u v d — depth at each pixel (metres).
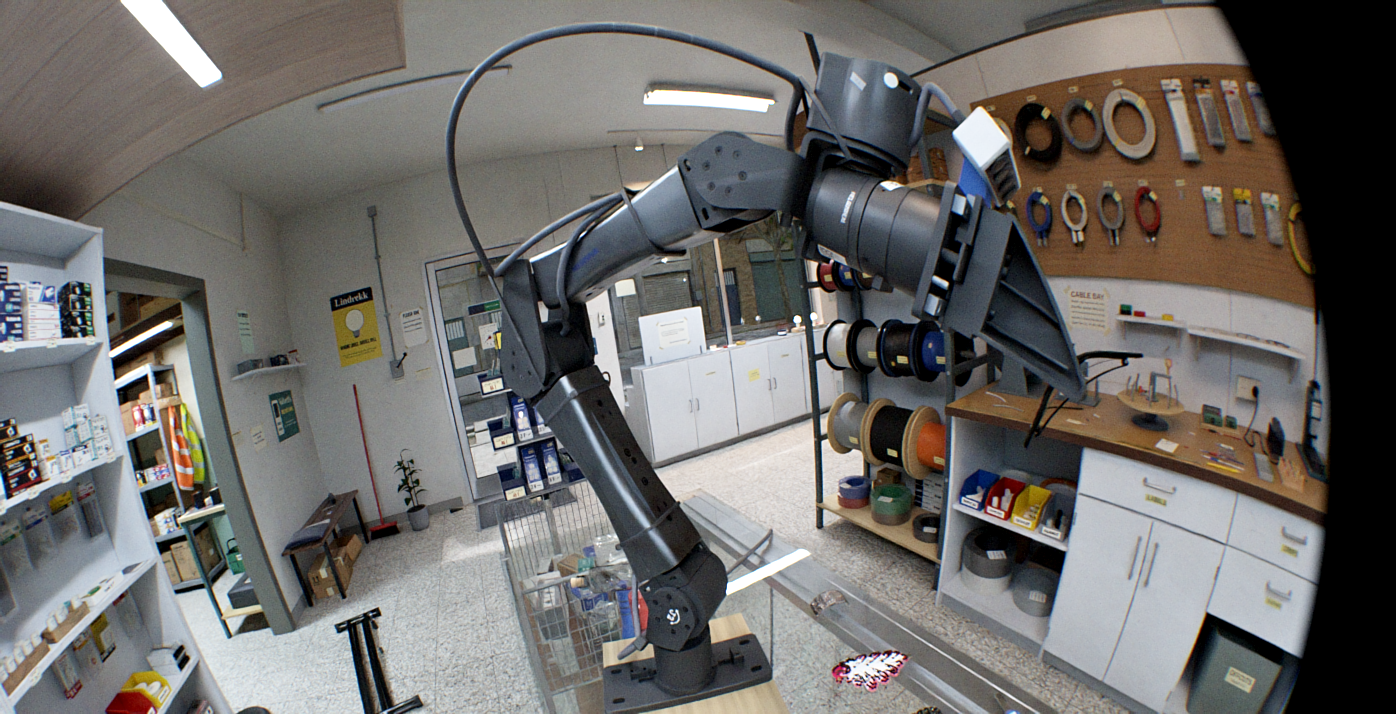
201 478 3.209
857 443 2.245
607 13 1.898
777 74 0.225
